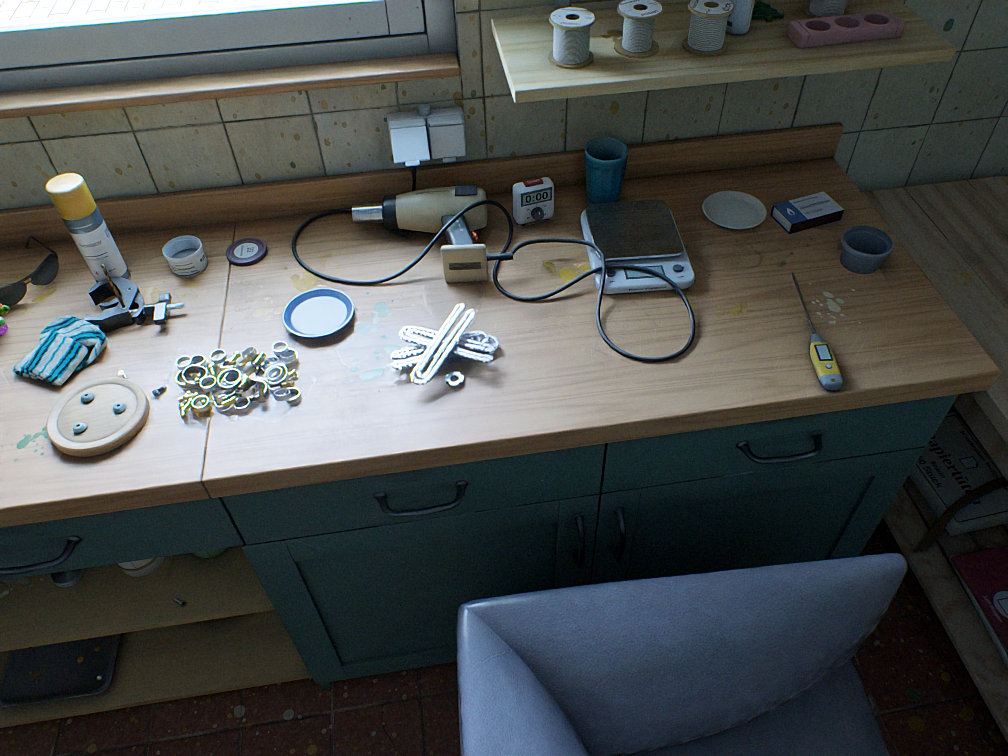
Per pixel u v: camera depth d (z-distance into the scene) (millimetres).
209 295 1349
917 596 1913
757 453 1309
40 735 1731
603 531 1418
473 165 1480
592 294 1334
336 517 1252
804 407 1187
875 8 1285
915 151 1651
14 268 1408
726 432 1249
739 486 1378
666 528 1463
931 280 1462
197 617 1483
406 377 1214
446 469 1204
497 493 1274
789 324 1277
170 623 1484
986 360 1216
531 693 1099
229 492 1118
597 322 1275
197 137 1378
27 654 1750
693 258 1393
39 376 1207
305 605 1445
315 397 1189
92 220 1272
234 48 1308
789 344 1247
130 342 1276
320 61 1344
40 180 1390
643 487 1335
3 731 1738
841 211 1443
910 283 1338
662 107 1480
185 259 1351
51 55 1270
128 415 1149
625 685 1124
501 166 1490
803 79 1485
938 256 1508
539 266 1386
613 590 1154
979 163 1702
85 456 1119
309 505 1216
